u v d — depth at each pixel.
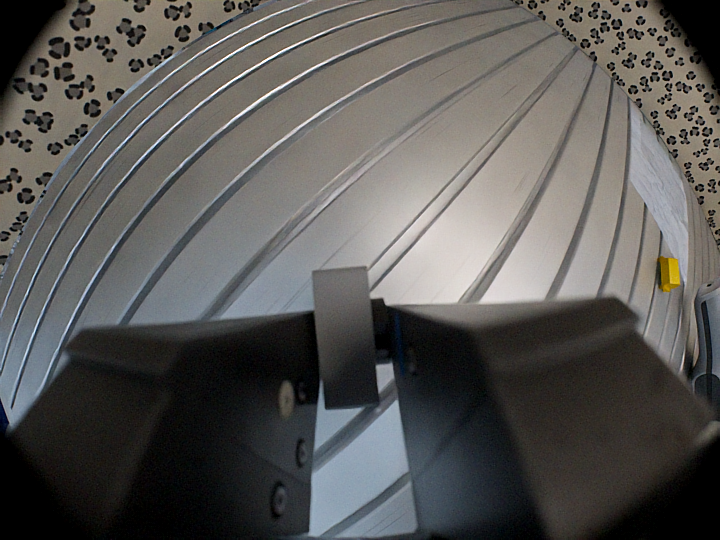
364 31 0.172
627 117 0.212
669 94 0.153
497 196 0.140
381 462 0.105
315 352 0.082
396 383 0.077
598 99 0.194
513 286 0.129
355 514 0.104
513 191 0.142
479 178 0.141
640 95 0.203
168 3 0.109
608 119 0.189
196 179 0.131
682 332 0.133
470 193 0.139
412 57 0.165
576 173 0.153
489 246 0.133
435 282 0.126
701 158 0.155
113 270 0.115
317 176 0.134
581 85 0.195
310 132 0.141
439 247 0.130
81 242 0.119
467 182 0.141
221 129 0.140
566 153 0.157
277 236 0.129
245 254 0.123
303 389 0.059
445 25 0.187
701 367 0.103
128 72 0.136
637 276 0.141
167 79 0.156
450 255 0.130
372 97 0.150
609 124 0.183
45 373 0.089
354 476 0.103
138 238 0.121
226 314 0.117
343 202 0.132
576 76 0.199
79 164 0.129
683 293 0.146
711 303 0.097
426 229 0.133
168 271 0.118
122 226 0.121
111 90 0.133
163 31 0.130
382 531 0.094
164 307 0.114
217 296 0.118
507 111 0.159
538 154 0.152
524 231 0.136
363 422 0.116
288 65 0.155
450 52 0.173
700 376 0.102
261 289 0.120
